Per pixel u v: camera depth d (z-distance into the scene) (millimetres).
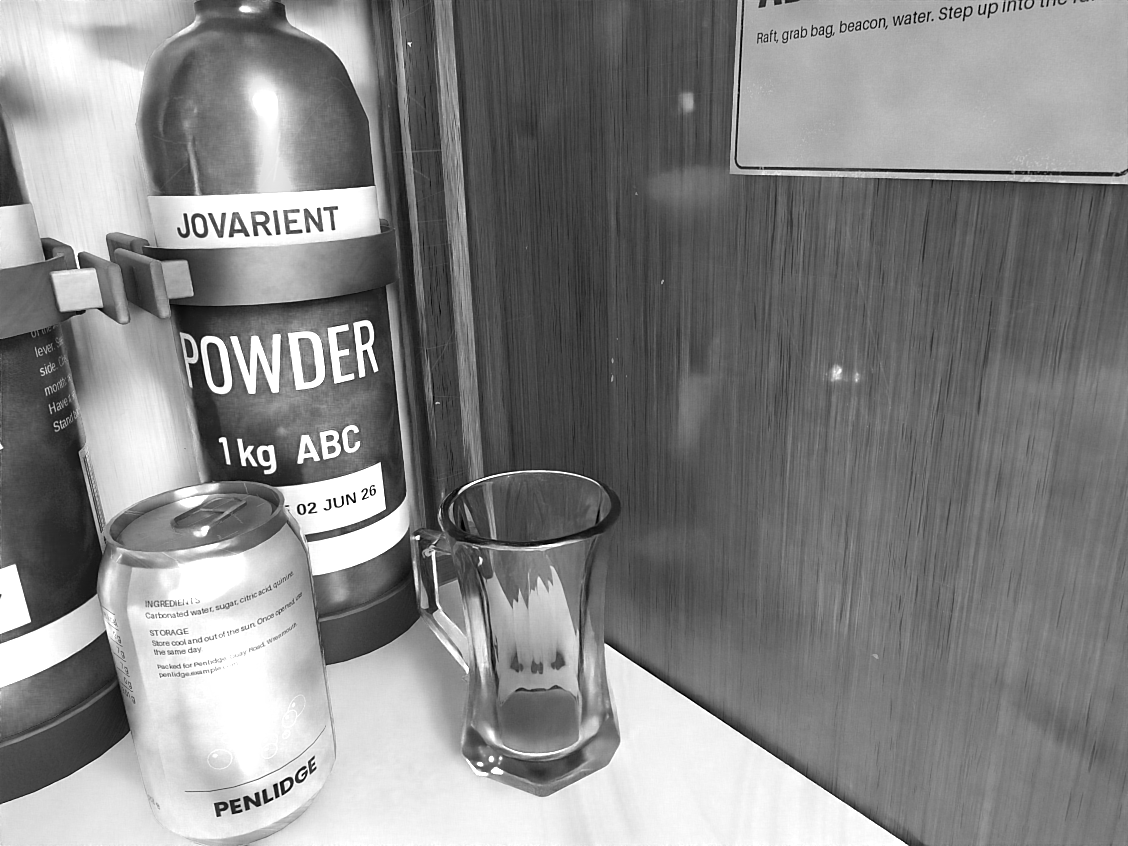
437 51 363
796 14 240
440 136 372
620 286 329
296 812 283
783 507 286
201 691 251
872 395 248
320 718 286
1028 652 227
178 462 376
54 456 270
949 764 255
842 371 255
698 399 308
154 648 246
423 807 294
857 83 229
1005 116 201
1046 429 210
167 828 273
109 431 355
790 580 291
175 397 369
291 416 308
